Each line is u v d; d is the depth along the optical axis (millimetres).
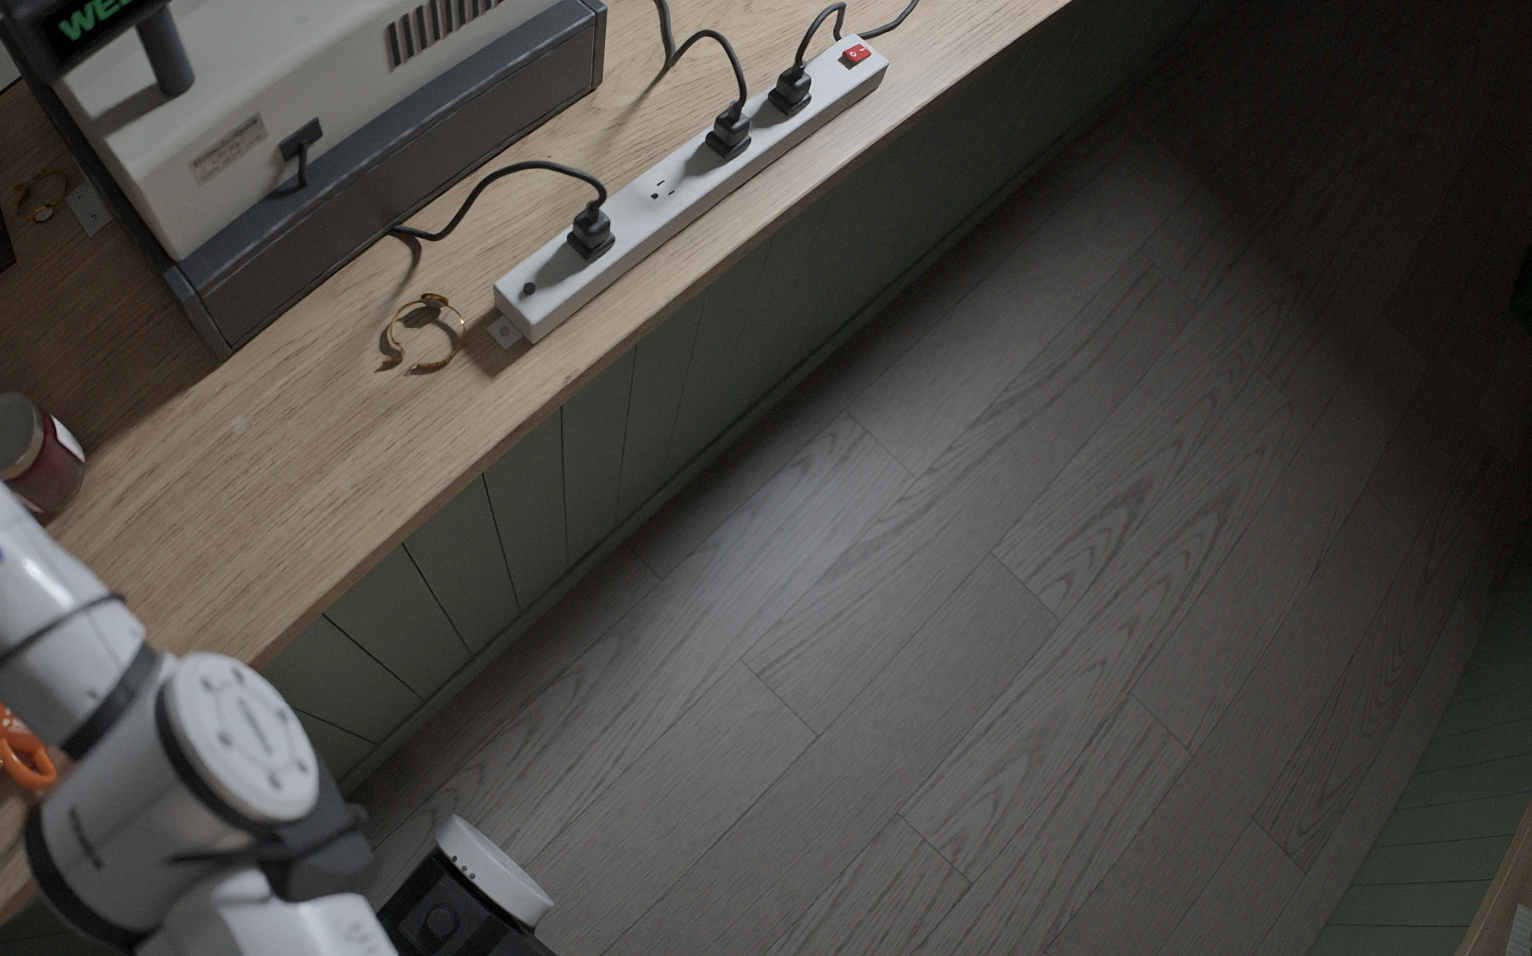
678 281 823
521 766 1547
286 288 732
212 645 668
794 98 833
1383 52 2553
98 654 350
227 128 588
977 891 1600
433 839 1486
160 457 703
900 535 1779
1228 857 1686
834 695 1669
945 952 1558
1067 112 1829
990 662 1732
